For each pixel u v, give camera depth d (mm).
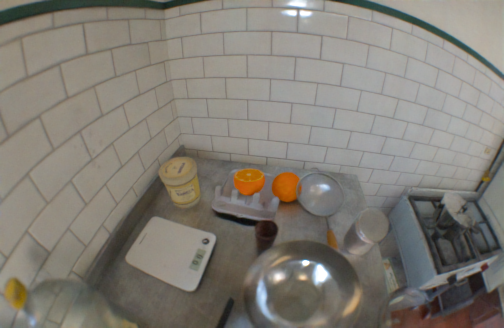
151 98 528
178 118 711
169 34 514
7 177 126
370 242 357
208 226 508
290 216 537
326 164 710
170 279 355
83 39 236
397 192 717
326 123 613
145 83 485
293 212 549
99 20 256
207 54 545
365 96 525
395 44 398
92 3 211
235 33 493
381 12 352
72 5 167
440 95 429
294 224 513
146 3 370
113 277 343
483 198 520
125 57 378
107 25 283
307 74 531
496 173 432
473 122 418
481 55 260
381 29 386
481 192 572
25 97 148
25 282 118
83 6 194
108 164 390
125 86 407
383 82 482
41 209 199
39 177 198
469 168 533
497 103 310
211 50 536
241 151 750
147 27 419
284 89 574
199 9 455
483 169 499
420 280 387
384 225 361
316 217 529
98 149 353
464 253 255
